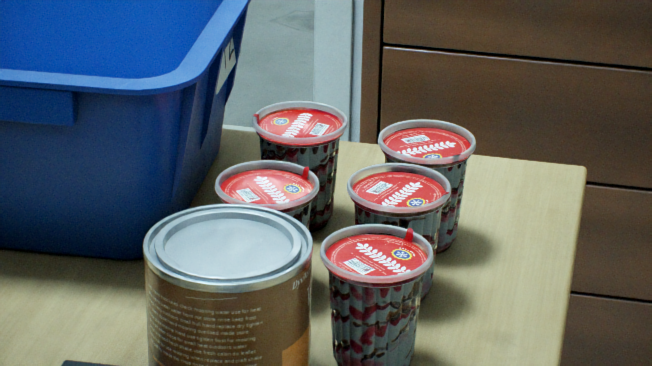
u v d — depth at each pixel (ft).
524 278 3.528
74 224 3.516
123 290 3.446
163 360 2.968
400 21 5.898
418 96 6.019
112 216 3.486
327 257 3.082
